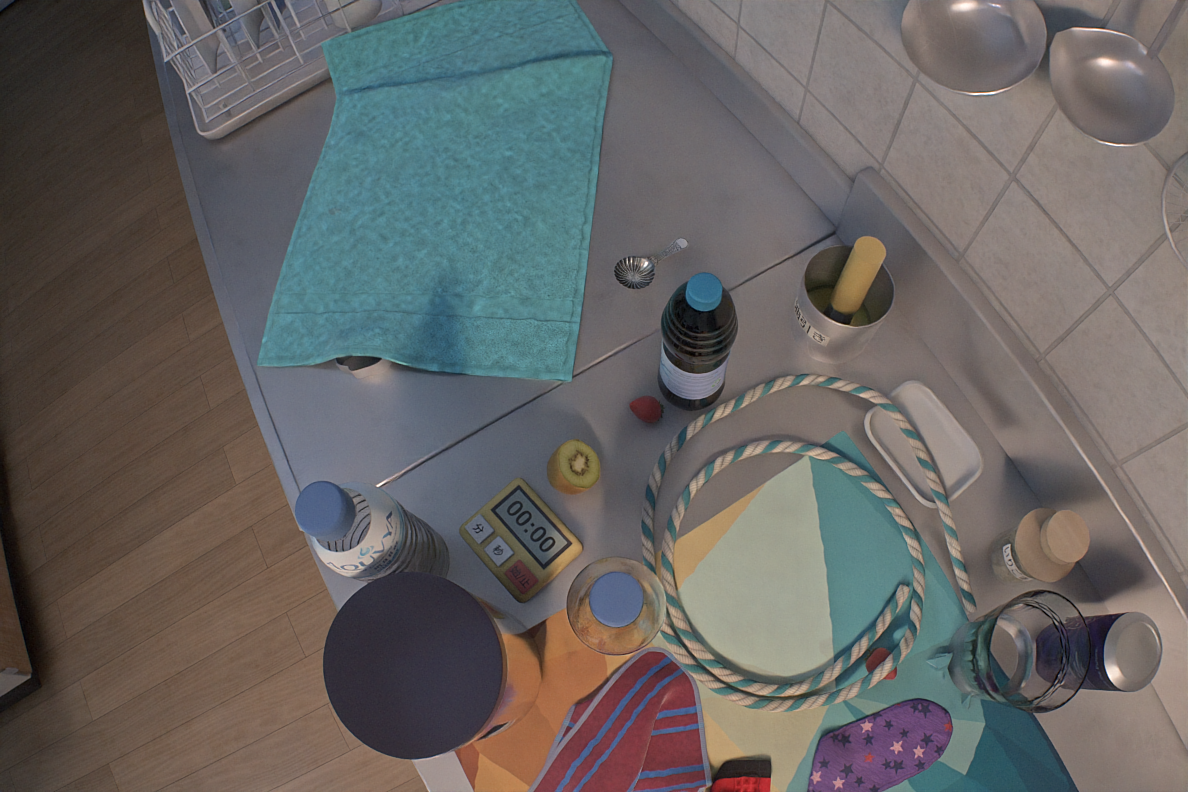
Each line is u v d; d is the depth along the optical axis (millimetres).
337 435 636
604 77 767
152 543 1486
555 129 744
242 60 717
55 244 1836
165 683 1369
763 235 689
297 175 750
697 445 617
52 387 1653
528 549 573
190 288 1729
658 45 792
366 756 1313
